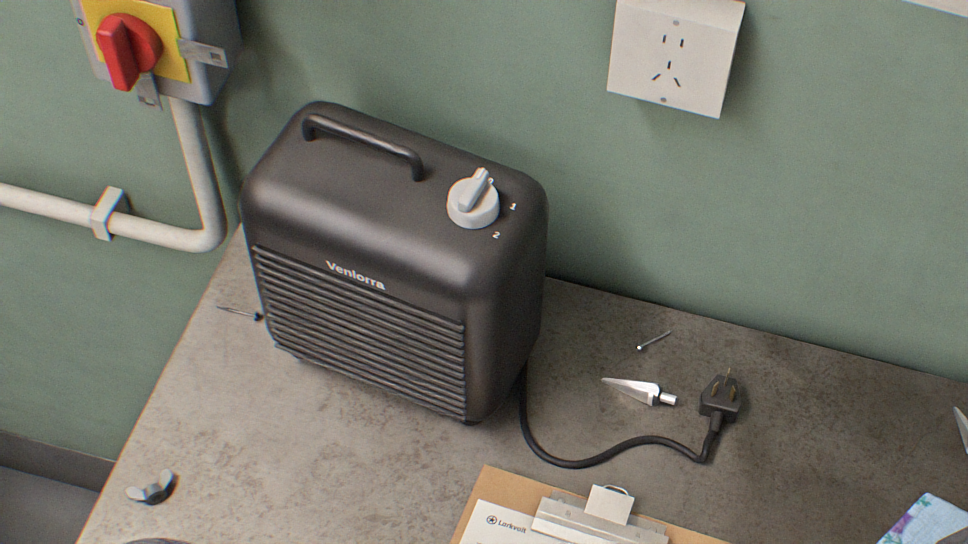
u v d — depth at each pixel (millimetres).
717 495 1120
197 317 1140
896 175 1031
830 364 1210
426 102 1071
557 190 1129
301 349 1083
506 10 971
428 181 974
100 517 1030
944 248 1089
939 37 910
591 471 1116
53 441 1777
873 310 1176
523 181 992
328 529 1053
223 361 1121
